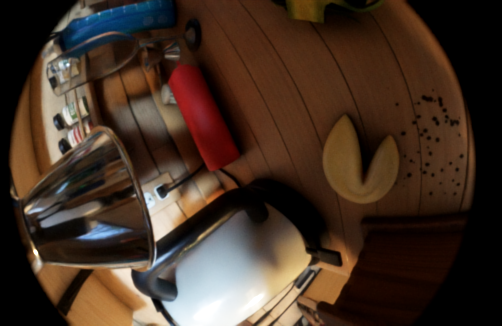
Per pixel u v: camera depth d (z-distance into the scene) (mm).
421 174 63
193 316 103
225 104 209
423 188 63
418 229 64
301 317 553
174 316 100
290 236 159
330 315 59
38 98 128
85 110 196
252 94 163
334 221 156
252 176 250
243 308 121
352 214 132
